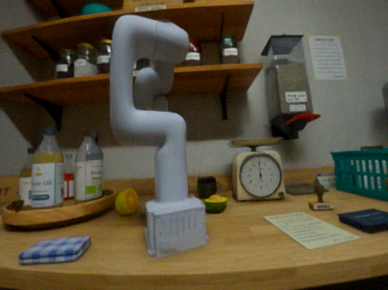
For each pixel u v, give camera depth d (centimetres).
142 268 25.3
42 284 24.0
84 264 26.2
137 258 28.1
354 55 90.6
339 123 86.3
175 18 73.2
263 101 88.3
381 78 88.8
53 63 93.4
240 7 69.1
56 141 87.9
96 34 78.1
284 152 85.1
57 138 88.1
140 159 86.0
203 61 91.5
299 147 85.2
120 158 86.2
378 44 91.3
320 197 45.8
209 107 88.4
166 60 38.0
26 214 37.8
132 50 32.0
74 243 29.5
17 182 57.4
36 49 82.5
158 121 34.8
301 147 85.2
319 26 93.0
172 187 34.4
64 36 76.6
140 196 78.9
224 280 23.8
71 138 88.0
